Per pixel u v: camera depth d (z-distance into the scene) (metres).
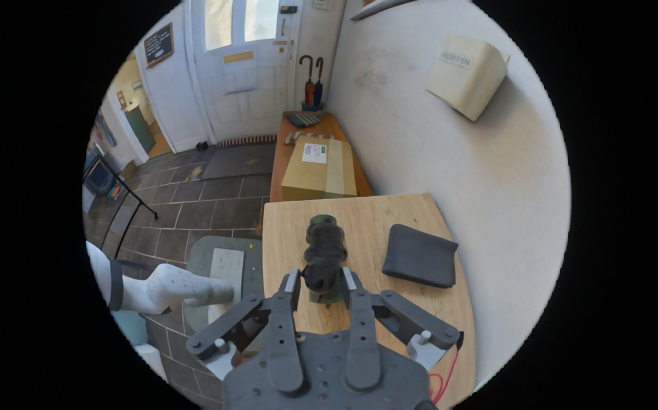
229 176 1.032
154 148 1.125
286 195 0.365
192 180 0.943
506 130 0.083
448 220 0.239
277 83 0.960
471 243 0.175
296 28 0.541
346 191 0.353
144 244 0.471
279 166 0.550
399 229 0.184
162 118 0.691
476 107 0.106
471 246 0.173
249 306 0.059
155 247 0.514
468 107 0.112
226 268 0.408
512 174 0.089
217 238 0.474
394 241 0.173
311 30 0.583
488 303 0.095
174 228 0.662
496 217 0.124
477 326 0.092
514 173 0.085
